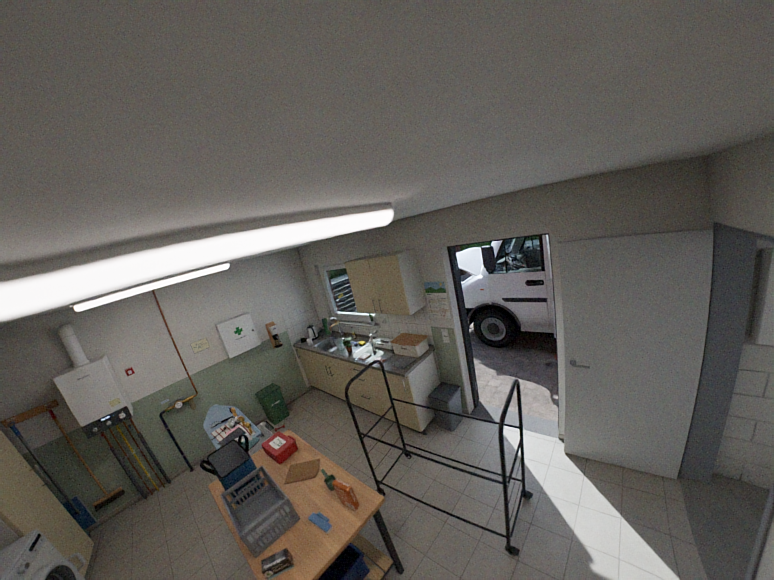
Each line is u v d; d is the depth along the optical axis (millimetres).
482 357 4239
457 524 1863
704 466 1514
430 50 142
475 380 3187
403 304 2723
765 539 801
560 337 2114
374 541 1859
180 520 2229
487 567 1512
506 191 1772
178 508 2378
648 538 1364
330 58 131
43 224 211
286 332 4142
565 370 2002
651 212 1470
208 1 76
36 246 262
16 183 138
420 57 147
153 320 2813
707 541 1259
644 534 1392
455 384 3044
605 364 1788
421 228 2663
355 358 3231
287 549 1135
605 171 1458
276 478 1690
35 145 113
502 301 4079
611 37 141
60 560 1472
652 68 187
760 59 196
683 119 376
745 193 892
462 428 2870
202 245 505
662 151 810
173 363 2956
